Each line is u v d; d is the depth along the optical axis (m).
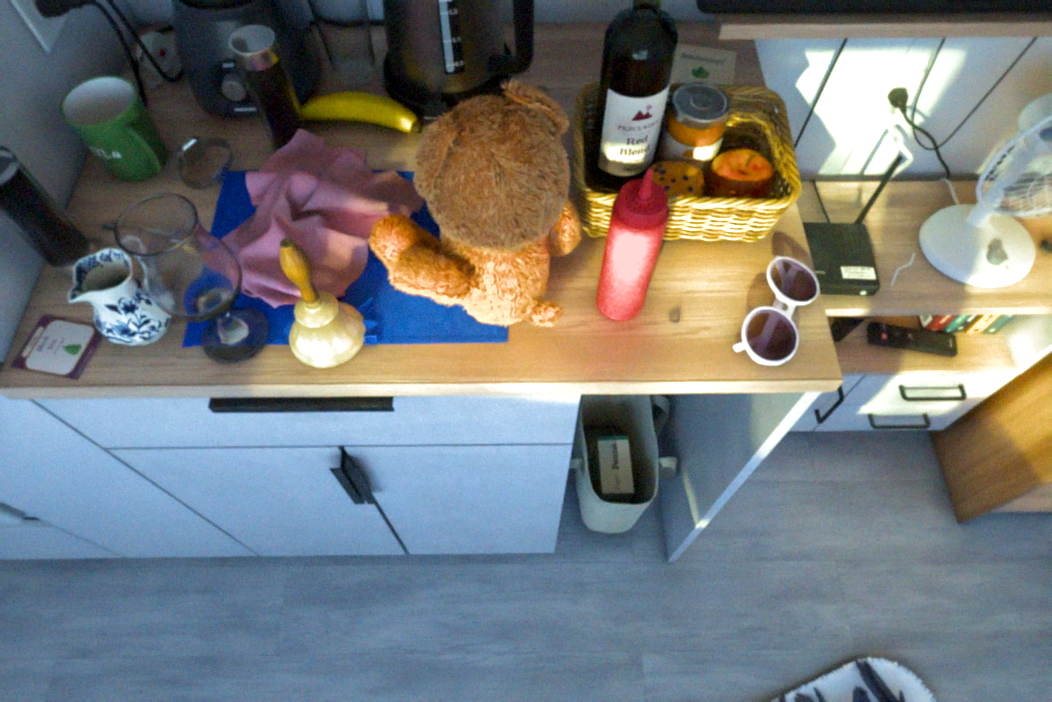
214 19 0.809
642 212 0.616
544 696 1.413
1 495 1.072
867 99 1.146
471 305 0.738
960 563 1.545
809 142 1.227
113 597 1.505
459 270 0.650
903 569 1.539
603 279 0.720
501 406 0.806
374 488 1.064
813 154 1.253
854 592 1.514
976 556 1.553
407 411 0.815
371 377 0.728
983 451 1.498
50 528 1.242
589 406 1.622
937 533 1.578
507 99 0.573
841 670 1.422
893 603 1.503
